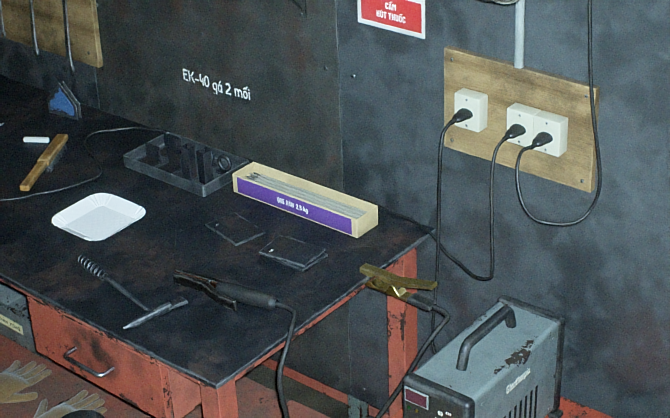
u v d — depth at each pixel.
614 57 2.453
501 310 2.551
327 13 2.889
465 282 2.937
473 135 2.733
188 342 2.517
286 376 3.782
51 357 2.815
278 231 2.877
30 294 2.768
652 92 2.428
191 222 2.927
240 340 2.517
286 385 3.744
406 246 2.800
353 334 3.253
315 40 2.946
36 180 3.082
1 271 2.772
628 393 2.751
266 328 2.549
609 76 2.478
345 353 3.301
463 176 2.819
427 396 2.437
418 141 2.864
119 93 3.490
